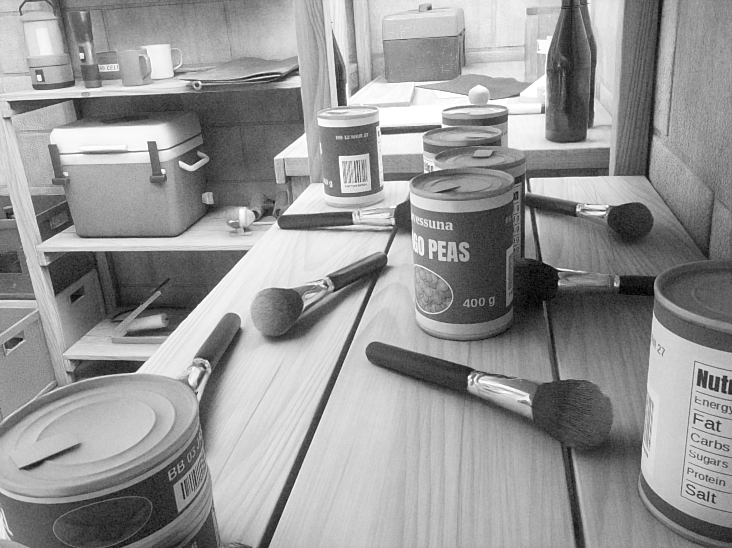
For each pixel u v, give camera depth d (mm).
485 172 547
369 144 849
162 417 312
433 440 414
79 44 1952
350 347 530
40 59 2004
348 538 344
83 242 2159
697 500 320
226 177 2403
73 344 2443
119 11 2260
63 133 2063
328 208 874
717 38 637
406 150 1059
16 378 2159
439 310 524
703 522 322
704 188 674
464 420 431
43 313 2236
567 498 361
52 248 2148
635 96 889
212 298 633
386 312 582
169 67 2120
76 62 2344
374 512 360
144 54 1946
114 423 310
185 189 2162
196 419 304
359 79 2171
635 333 520
